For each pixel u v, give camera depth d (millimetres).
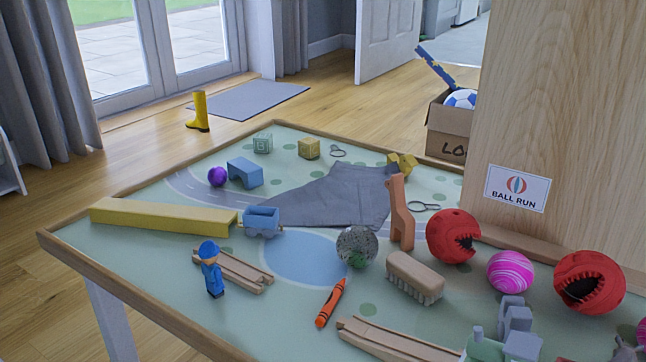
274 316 663
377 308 676
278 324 650
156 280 731
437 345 583
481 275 738
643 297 694
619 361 529
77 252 775
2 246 1634
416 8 3595
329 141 1192
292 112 2775
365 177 1018
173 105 2880
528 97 711
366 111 2785
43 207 1858
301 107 2850
